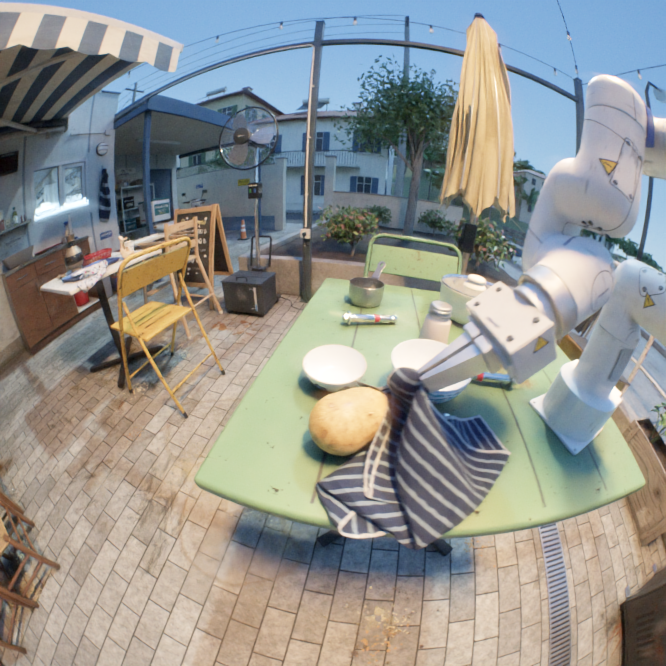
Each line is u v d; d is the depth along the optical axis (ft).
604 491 0.537
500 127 2.784
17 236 2.922
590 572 0.988
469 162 3.287
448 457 0.705
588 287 0.495
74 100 2.118
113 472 2.299
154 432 3.167
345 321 1.736
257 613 1.305
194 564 1.641
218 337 5.799
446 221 17.532
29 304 3.475
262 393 1.139
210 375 4.582
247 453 0.845
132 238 12.939
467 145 3.173
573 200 0.516
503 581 1.482
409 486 0.686
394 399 0.974
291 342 1.538
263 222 21.639
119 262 3.430
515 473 0.759
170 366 4.653
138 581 1.135
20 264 2.933
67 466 1.953
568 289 0.526
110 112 4.785
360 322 1.817
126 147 9.111
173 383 4.230
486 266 10.672
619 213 0.366
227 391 4.263
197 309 7.065
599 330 0.747
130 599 0.861
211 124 9.905
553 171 0.572
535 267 0.633
